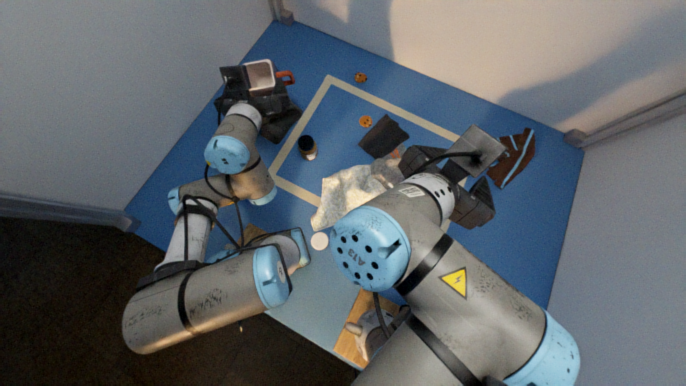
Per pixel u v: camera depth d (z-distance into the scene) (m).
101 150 0.580
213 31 0.710
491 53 0.675
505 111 0.811
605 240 0.579
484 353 0.129
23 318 1.350
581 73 0.610
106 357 1.298
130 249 1.461
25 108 0.432
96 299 1.380
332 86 0.837
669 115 0.564
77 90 0.487
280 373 1.281
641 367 0.418
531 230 0.697
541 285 0.655
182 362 1.293
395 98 0.824
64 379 1.268
